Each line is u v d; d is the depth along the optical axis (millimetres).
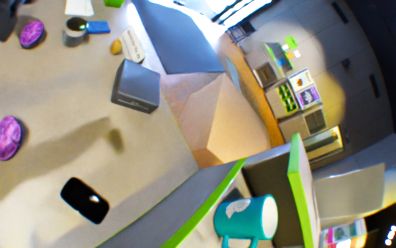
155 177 411
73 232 200
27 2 204
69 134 284
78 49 359
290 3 3740
